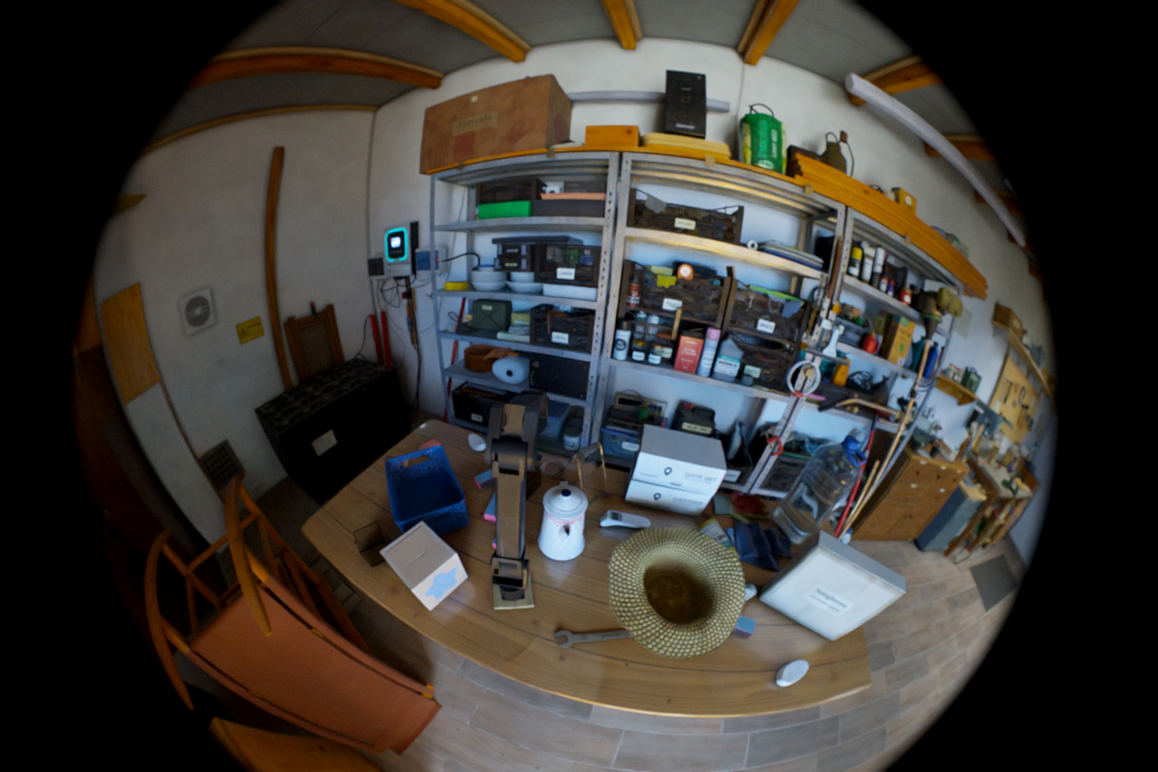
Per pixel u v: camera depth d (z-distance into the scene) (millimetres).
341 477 1509
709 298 1163
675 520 773
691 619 485
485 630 463
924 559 795
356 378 1714
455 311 1925
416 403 2552
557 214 1083
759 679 316
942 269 437
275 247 1091
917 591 619
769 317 1069
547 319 1385
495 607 509
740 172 748
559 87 817
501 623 484
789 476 1275
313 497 1294
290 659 286
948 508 711
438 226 1248
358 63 496
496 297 1348
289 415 1220
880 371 1097
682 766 371
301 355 1532
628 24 506
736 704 278
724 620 414
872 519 1091
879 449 1157
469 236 1600
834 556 348
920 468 816
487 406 1739
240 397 1094
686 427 1558
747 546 647
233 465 1042
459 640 431
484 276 1338
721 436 1663
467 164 1040
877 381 1130
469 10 380
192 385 709
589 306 1228
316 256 1447
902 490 921
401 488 793
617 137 829
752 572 584
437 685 690
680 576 598
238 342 1020
